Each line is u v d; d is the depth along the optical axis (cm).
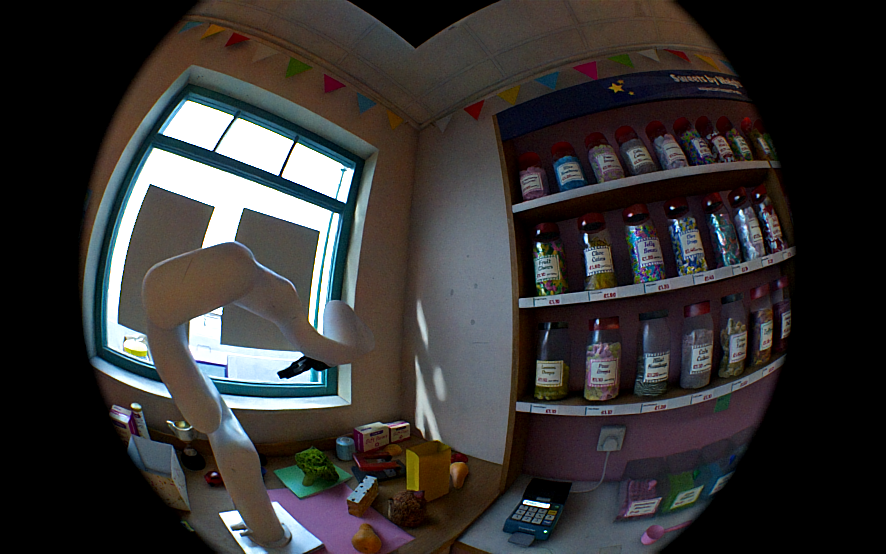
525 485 49.6
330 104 92.2
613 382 42.0
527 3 49.7
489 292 88.4
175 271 14.0
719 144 20.5
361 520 30.9
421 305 110.5
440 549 23.4
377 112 119.0
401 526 31.1
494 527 31.0
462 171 112.2
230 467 15.1
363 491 39.3
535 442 59.6
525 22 62.7
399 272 119.0
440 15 62.2
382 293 108.5
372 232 108.6
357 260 101.4
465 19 63.8
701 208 36.1
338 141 108.0
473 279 94.6
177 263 14.4
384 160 120.1
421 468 46.0
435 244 113.2
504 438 68.1
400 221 124.5
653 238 41.6
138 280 28.6
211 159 55.4
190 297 15.7
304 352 35.0
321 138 102.0
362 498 36.2
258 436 49.1
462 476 54.5
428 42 79.5
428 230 118.7
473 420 78.4
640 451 34.0
